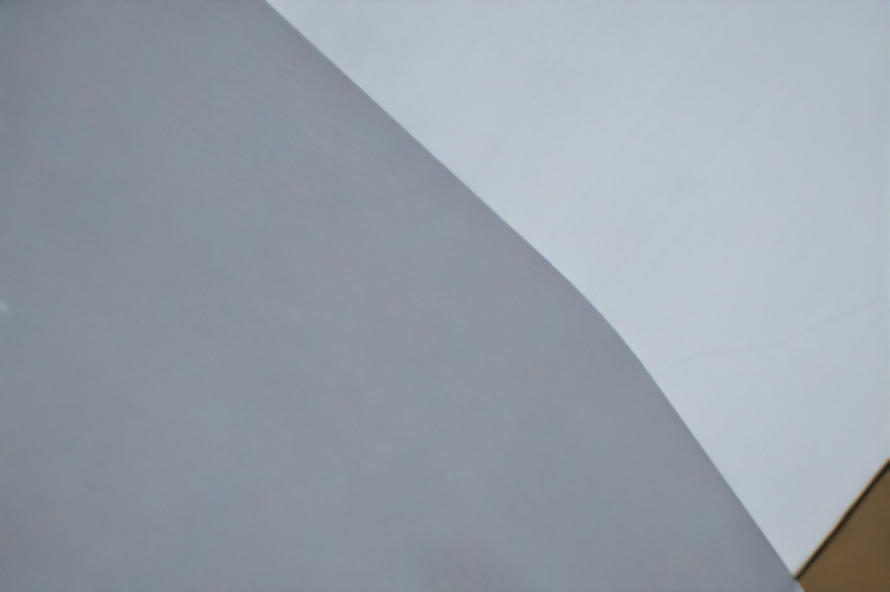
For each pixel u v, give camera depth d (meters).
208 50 0.055
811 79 0.172
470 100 0.150
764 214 0.183
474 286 0.052
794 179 0.182
